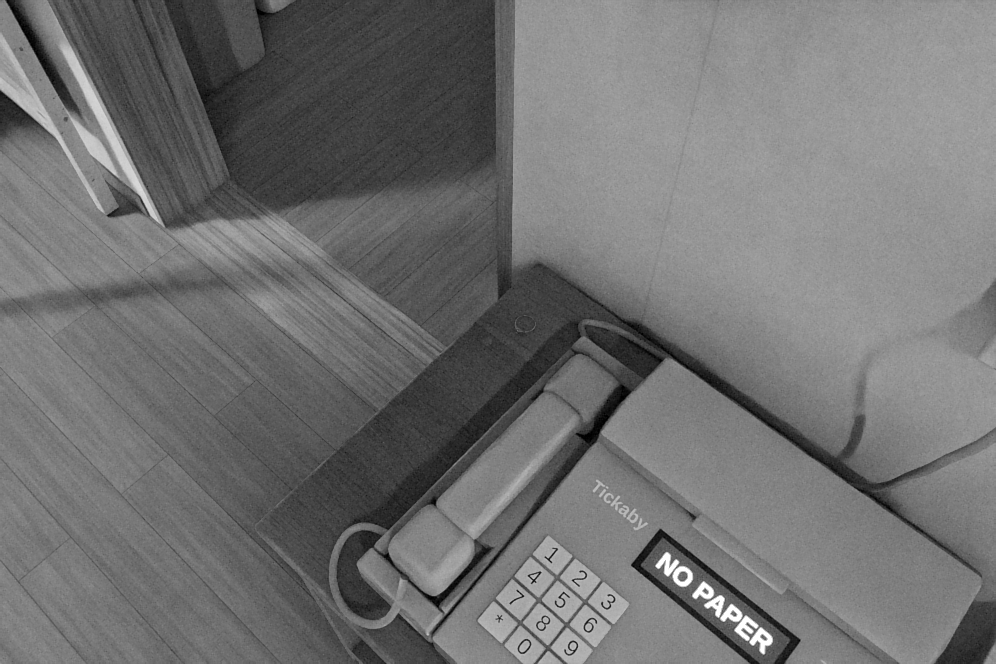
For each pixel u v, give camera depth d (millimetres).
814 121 536
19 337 1732
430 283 1794
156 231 1868
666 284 752
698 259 700
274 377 1682
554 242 832
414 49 2160
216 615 1449
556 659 599
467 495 636
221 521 1533
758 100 555
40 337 1731
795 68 520
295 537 710
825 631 588
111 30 1508
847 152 534
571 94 675
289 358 1704
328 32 2194
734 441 632
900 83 480
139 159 1712
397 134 2011
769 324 692
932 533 723
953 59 451
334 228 1870
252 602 1460
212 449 1604
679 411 644
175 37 1624
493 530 652
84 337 1731
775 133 562
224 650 1420
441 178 1942
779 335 692
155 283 1798
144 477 1576
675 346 805
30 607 1457
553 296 831
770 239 629
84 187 1933
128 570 1489
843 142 531
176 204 1854
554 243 833
